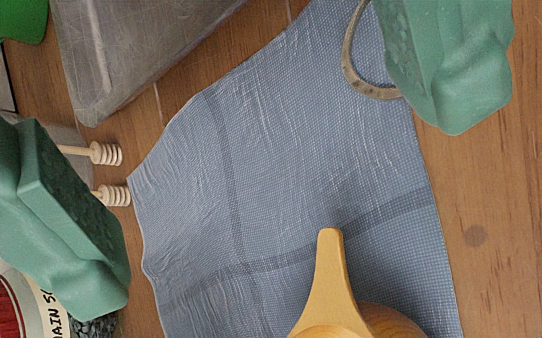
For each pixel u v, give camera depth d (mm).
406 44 89
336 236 213
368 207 266
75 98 406
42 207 90
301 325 237
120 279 113
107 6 396
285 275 319
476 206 227
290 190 303
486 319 234
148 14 361
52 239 97
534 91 201
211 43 326
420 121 237
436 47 86
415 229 249
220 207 354
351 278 284
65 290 106
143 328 472
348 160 269
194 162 364
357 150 264
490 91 90
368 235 270
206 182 359
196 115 349
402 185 249
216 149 343
